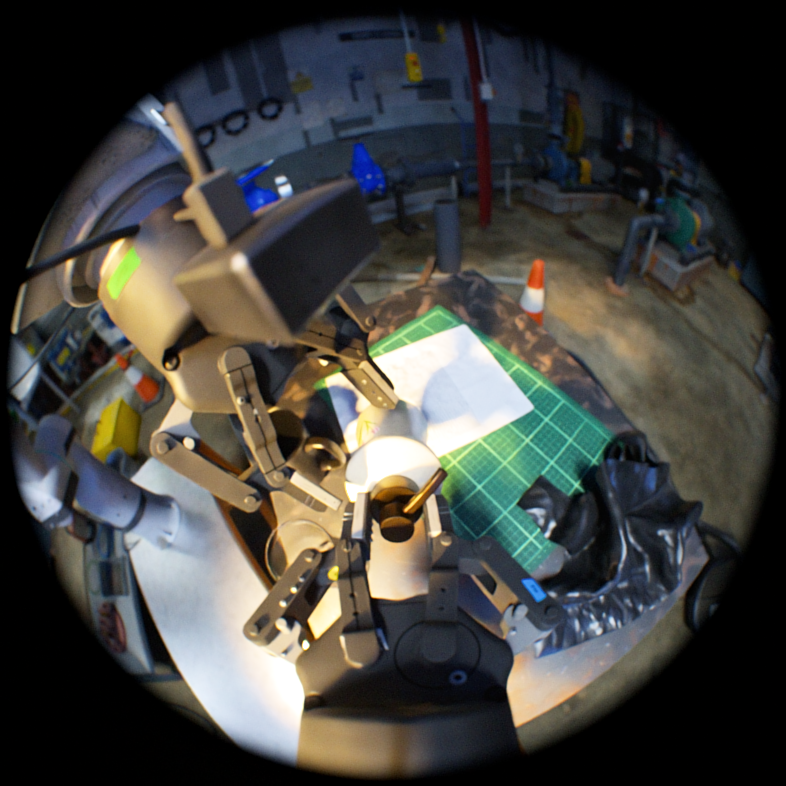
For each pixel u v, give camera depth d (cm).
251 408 12.0
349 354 16.4
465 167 205.8
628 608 21.2
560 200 235.5
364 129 212.9
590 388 43.1
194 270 5.4
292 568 11.6
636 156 225.9
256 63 113.8
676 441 95.8
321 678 6.7
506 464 38.3
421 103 202.3
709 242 204.5
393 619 9.3
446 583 10.2
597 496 29.0
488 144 171.7
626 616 20.6
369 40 126.2
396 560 33.3
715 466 80.4
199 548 51.8
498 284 177.8
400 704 5.7
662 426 102.3
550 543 30.7
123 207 5.9
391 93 185.9
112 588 68.5
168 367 9.9
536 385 45.0
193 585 46.1
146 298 7.7
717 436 88.2
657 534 23.8
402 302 62.5
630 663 46.8
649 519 26.3
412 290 64.7
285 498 40.2
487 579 12.2
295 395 51.5
